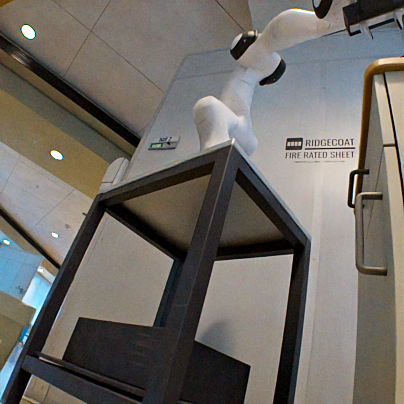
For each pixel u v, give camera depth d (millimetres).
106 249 1661
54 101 4175
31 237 10270
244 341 1174
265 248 848
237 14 2842
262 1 2207
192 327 423
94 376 483
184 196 773
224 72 2313
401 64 451
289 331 671
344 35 2146
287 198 1489
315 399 984
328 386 995
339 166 1500
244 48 1034
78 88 4159
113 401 408
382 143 396
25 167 6389
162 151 1991
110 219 1782
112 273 1558
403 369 248
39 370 568
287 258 1314
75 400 1230
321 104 1789
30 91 3974
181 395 491
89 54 3641
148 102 4080
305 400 992
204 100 941
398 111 412
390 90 440
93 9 3127
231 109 1050
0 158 6344
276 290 1250
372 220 491
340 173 1475
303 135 1692
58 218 8255
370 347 418
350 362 1015
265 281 1287
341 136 1605
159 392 369
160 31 3186
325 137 1634
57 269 12129
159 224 936
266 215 695
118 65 3687
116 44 3442
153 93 3931
